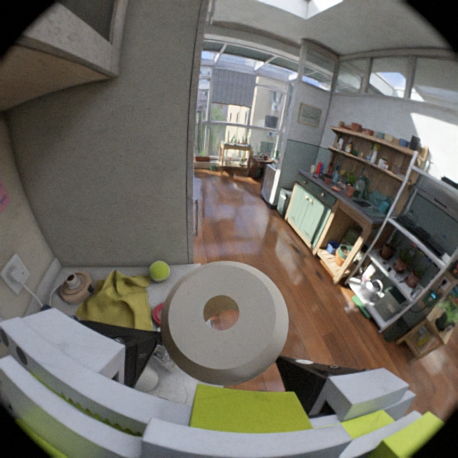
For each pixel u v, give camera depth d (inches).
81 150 12.46
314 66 79.87
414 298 36.96
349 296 61.80
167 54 9.91
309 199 81.32
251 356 3.42
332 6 25.96
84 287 16.42
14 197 10.34
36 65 3.07
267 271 70.50
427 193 34.79
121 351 2.00
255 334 3.76
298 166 102.94
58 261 18.25
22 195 11.60
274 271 70.87
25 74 3.20
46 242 16.28
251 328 3.86
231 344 3.63
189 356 3.45
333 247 77.99
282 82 146.86
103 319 15.03
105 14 5.46
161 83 11.38
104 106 11.00
